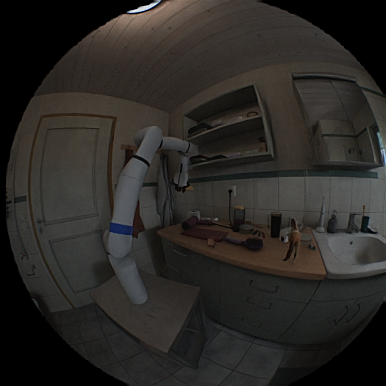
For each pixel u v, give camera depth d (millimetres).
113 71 419
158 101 1133
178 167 752
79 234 649
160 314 275
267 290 366
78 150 611
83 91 415
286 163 723
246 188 933
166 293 391
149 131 359
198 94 1101
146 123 1210
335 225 463
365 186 329
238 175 960
